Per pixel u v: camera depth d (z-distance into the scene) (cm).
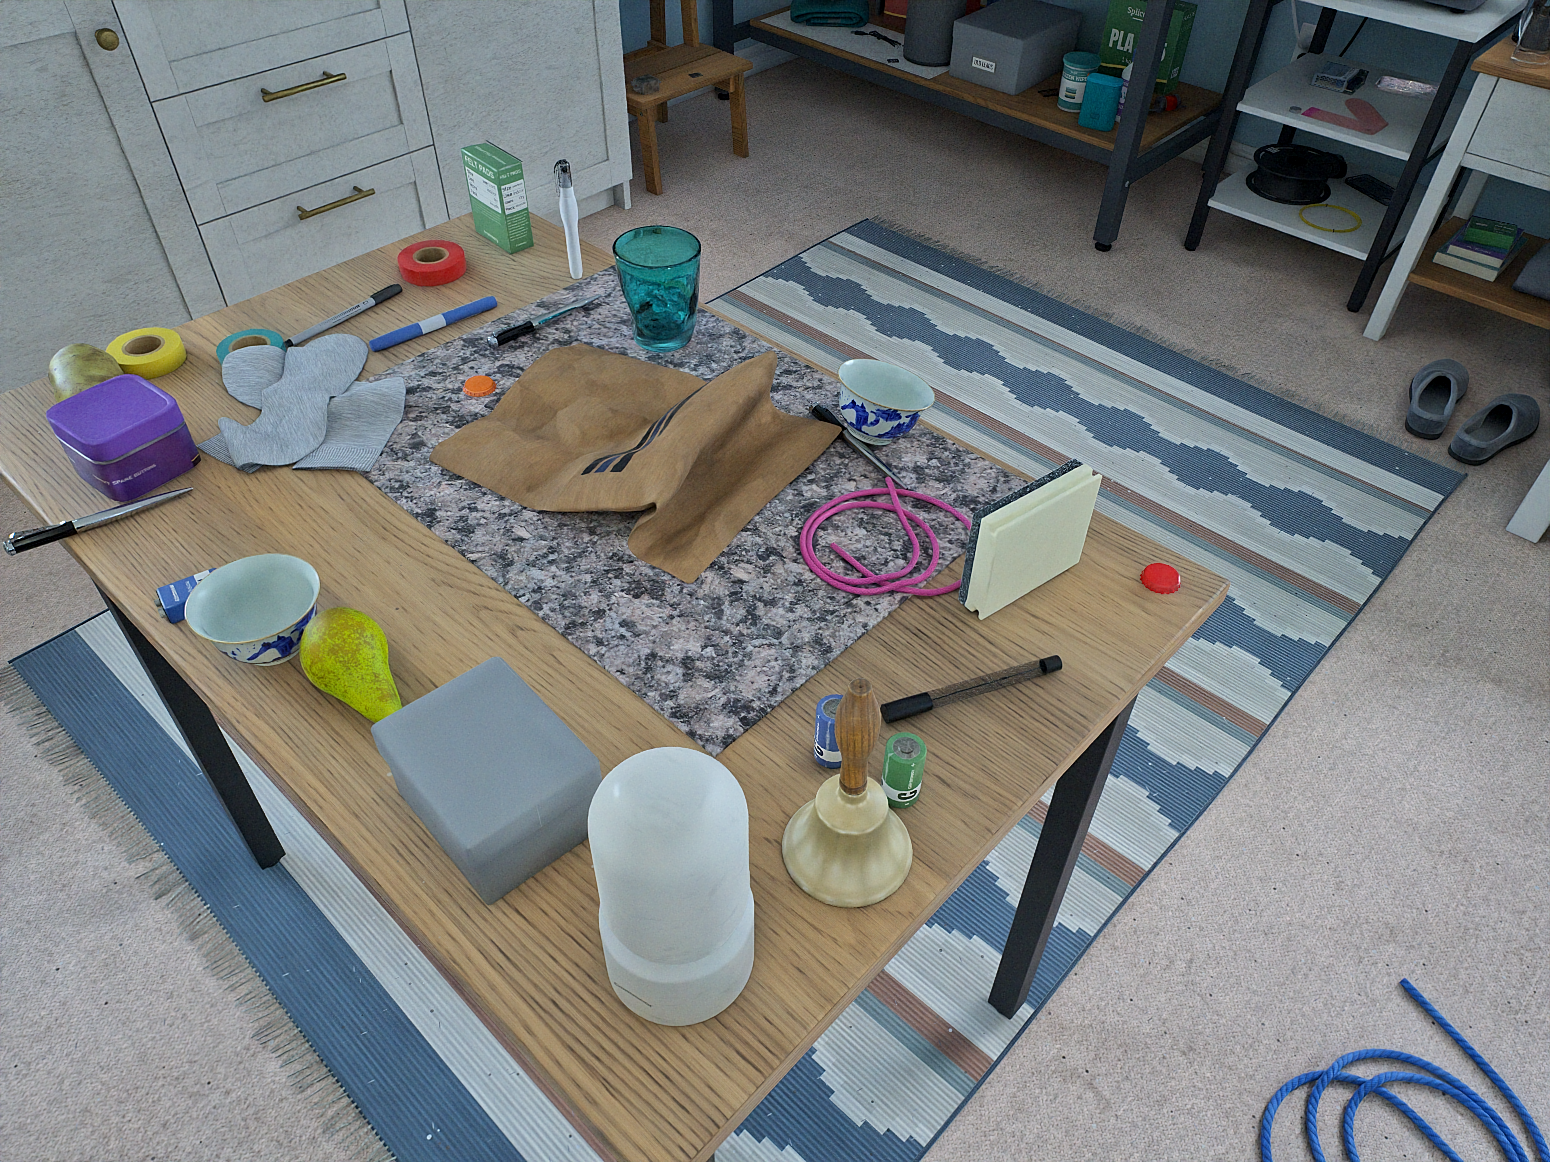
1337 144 294.9
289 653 80.4
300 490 95.9
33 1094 132.7
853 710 60.7
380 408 102.0
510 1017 63.4
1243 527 207.8
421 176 244.5
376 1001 140.6
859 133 332.5
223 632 81.7
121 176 201.9
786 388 107.6
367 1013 139.5
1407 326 259.9
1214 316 261.9
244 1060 135.8
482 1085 133.5
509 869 67.6
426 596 87.1
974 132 334.3
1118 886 153.9
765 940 67.0
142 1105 132.0
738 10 347.9
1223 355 250.1
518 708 70.4
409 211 247.4
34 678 177.1
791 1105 132.4
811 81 360.6
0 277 195.7
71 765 165.8
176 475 96.5
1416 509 212.3
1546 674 183.8
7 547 88.6
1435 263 246.8
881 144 327.2
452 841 65.3
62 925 147.9
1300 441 227.0
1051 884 117.9
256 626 83.4
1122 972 145.6
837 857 67.8
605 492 89.9
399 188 243.0
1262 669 182.8
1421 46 271.3
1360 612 192.6
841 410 99.3
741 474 97.4
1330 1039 139.9
